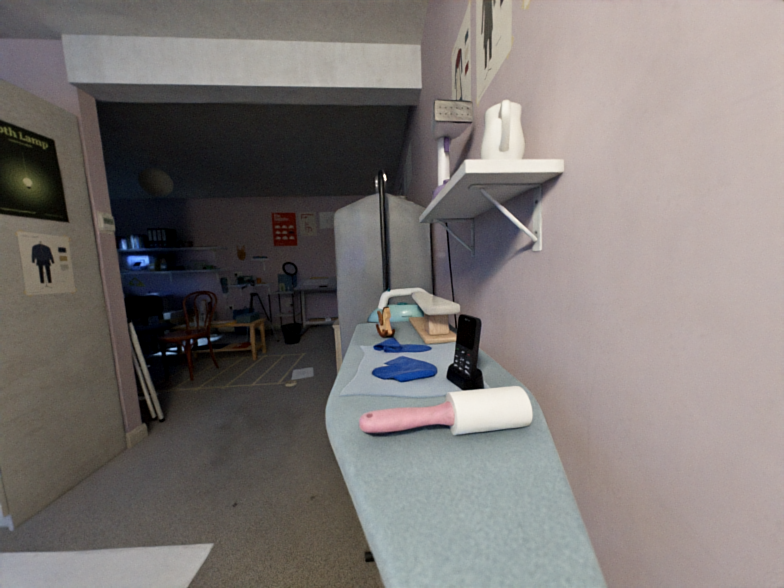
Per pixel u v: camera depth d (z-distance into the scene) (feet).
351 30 4.982
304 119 7.900
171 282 16.119
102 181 5.473
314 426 6.335
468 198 1.940
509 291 2.100
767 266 0.696
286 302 16.814
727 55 0.756
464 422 1.121
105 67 4.961
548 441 1.122
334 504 4.230
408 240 4.572
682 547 0.929
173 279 16.161
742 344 0.751
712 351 0.821
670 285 0.931
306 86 5.274
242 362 10.932
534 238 1.678
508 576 0.645
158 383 9.126
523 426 1.190
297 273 16.719
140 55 4.987
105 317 5.432
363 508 0.855
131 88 5.157
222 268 15.764
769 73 0.678
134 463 5.305
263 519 4.018
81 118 5.131
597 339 1.259
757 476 0.732
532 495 0.866
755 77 0.703
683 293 0.892
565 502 0.836
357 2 4.458
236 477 4.854
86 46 4.903
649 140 0.981
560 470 0.970
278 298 16.778
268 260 16.499
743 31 0.722
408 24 4.899
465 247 3.122
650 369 1.014
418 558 0.692
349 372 1.928
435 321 2.671
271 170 11.864
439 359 2.118
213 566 3.401
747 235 0.732
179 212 15.813
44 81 5.016
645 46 0.981
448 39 3.437
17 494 4.035
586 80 1.257
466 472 0.970
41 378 4.377
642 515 1.072
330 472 4.895
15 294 4.109
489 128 1.531
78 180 5.048
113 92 5.252
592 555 0.691
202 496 4.468
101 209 5.429
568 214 1.414
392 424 1.119
